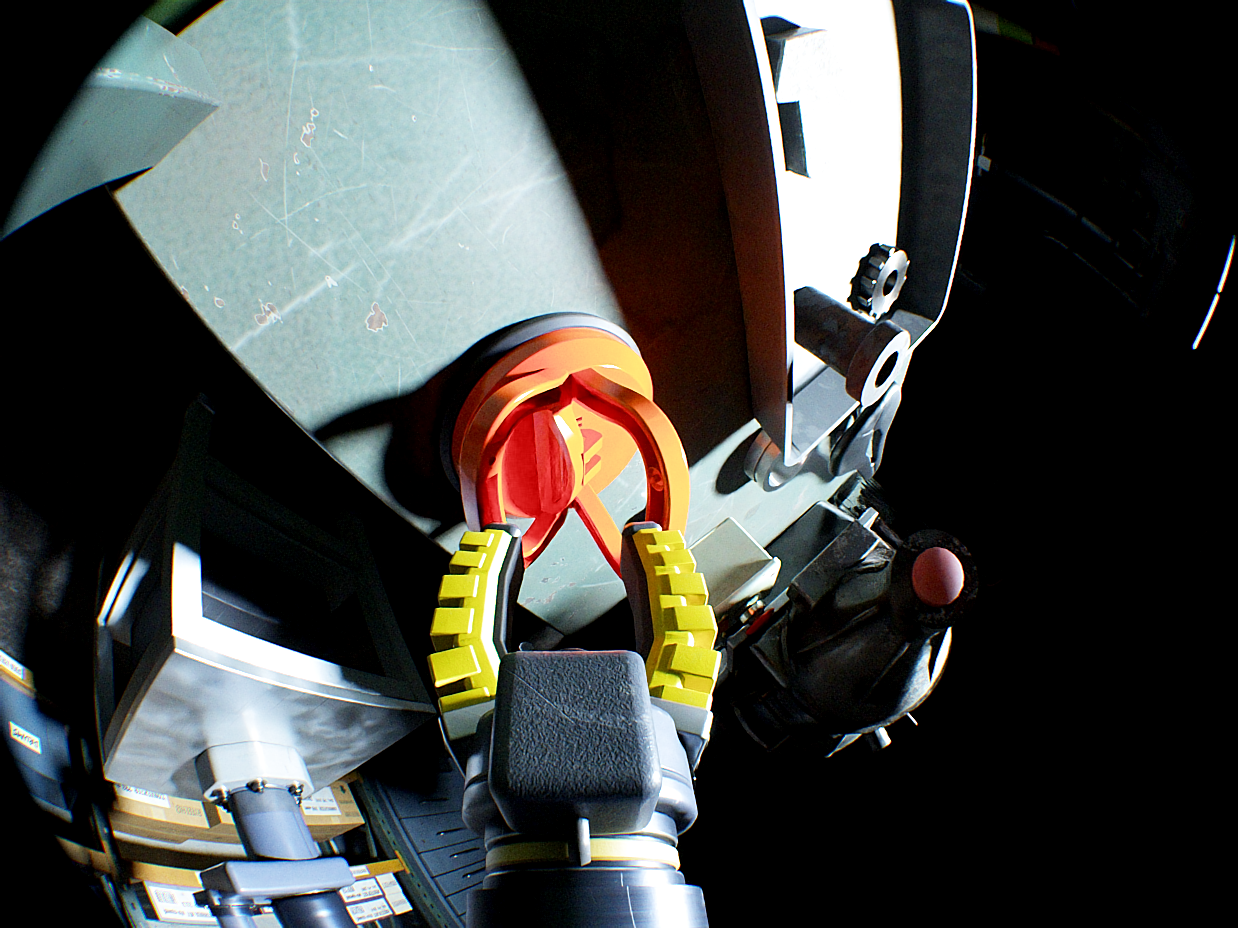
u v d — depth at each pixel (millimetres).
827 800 5965
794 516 646
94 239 205
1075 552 6351
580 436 202
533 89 120
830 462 476
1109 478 5784
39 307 162
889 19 139
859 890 3675
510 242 163
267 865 224
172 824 461
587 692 61
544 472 216
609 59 123
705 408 321
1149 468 4023
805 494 609
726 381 314
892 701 422
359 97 90
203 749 286
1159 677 1495
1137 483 4432
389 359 165
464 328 178
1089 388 5550
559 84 123
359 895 857
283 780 337
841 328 263
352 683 422
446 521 245
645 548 149
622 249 195
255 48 52
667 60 133
